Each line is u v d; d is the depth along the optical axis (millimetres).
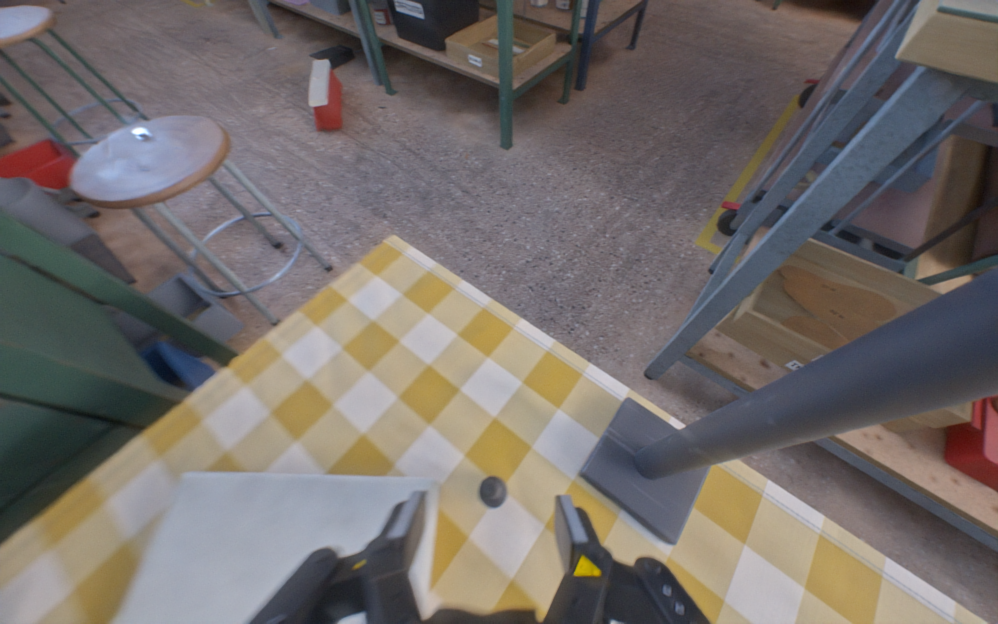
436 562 191
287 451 222
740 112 1689
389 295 283
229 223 1130
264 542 180
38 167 1370
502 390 240
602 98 1780
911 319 64
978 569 763
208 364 861
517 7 1804
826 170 432
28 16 1209
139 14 2480
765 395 100
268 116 1760
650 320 1104
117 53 2166
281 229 1346
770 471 873
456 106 1770
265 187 1477
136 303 663
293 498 190
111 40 2266
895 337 66
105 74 2027
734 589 182
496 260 1244
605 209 1365
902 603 178
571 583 105
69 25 2406
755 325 734
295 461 219
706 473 200
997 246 911
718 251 1242
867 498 838
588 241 1281
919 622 174
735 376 774
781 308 786
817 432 89
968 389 59
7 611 184
